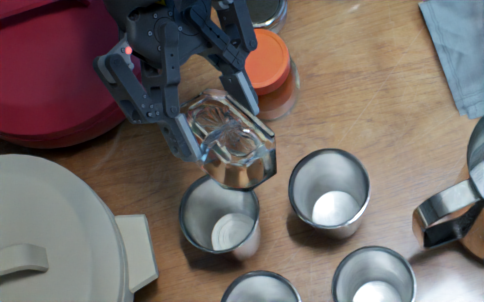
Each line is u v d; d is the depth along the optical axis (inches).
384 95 42.29
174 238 40.67
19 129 38.05
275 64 38.83
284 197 41.16
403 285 38.65
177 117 30.57
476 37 42.26
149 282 37.47
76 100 38.01
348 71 42.53
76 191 36.69
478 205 35.32
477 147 37.57
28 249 34.65
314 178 39.32
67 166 41.36
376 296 40.19
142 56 30.27
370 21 43.10
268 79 38.67
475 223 36.73
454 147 41.78
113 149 41.56
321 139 41.78
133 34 29.35
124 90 29.23
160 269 40.35
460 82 42.04
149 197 41.08
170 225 40.80
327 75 42.48
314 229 40.85
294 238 40.75
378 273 39.43
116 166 41.38
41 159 37.22
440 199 34.22
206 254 40.53
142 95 29.56
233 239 40.67
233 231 40.75
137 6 28.98
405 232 40.87
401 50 42.79
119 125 41.83
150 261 37.48
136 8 29.33
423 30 43.03
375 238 40.80
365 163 41.56
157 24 29.90
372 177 41.42
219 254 37.98
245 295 37.86
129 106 30.12
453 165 41.59
